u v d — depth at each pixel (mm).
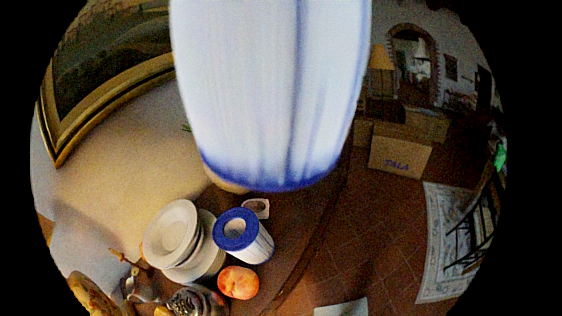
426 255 420
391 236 795
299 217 371
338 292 623
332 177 453
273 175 62
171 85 413
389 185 1219
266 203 424
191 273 233
